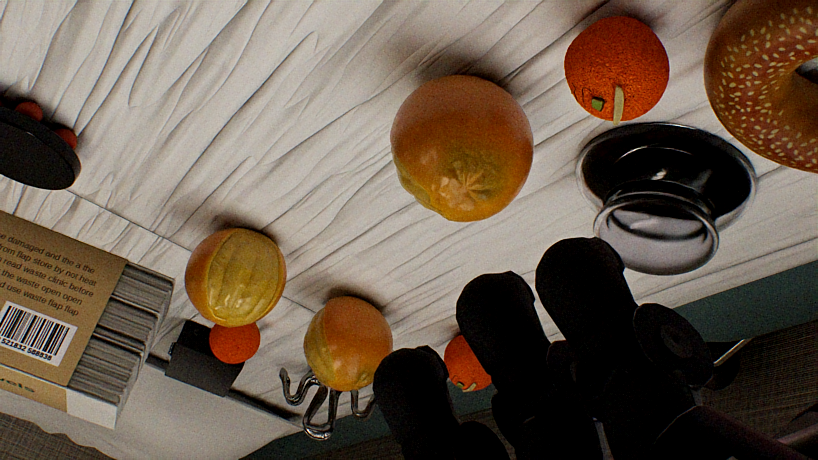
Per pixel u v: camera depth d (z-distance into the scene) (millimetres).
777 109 350
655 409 123
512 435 152
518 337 151
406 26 412
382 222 572
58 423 1008
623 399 127
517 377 150
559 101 426
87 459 1299
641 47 350
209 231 651
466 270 595
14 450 1258
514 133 398
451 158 391
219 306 596
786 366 635
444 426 156
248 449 971
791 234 464
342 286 667
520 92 429
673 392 124
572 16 379
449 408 158
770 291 520
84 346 699
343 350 636
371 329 646
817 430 98
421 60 429
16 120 543
